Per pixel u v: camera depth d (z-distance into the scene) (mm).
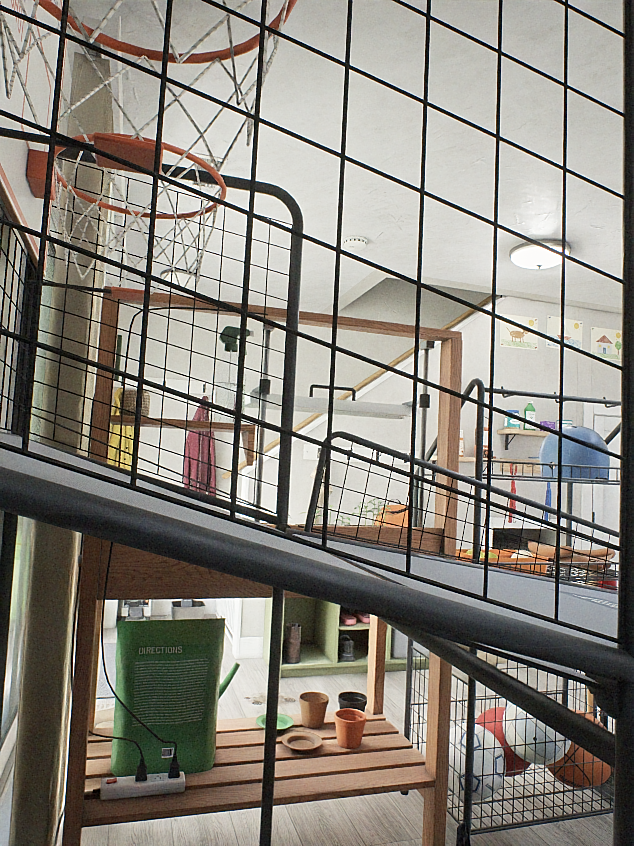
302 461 3598
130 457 4292
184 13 1651
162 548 324
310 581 345
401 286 5025
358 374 4866
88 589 1419
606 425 4262
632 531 421
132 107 2110
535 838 1826
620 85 1857
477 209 2788
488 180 2508
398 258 3483
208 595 1512
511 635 382
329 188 2655
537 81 1862
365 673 3272
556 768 1931
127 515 319
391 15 1622
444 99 1979
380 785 1615
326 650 3315
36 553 1462
